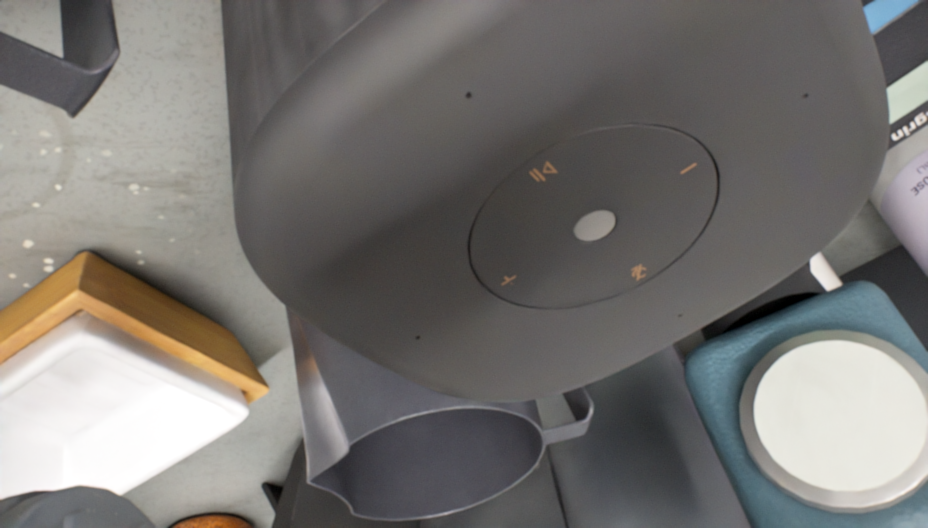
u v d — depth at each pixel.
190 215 0.318
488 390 0.173
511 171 0.126
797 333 0.237
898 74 0.310
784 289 0.246
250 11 0.138
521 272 0.146
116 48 0.149
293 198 0.120
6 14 0.244
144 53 0.263
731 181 0.141
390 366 0.159
